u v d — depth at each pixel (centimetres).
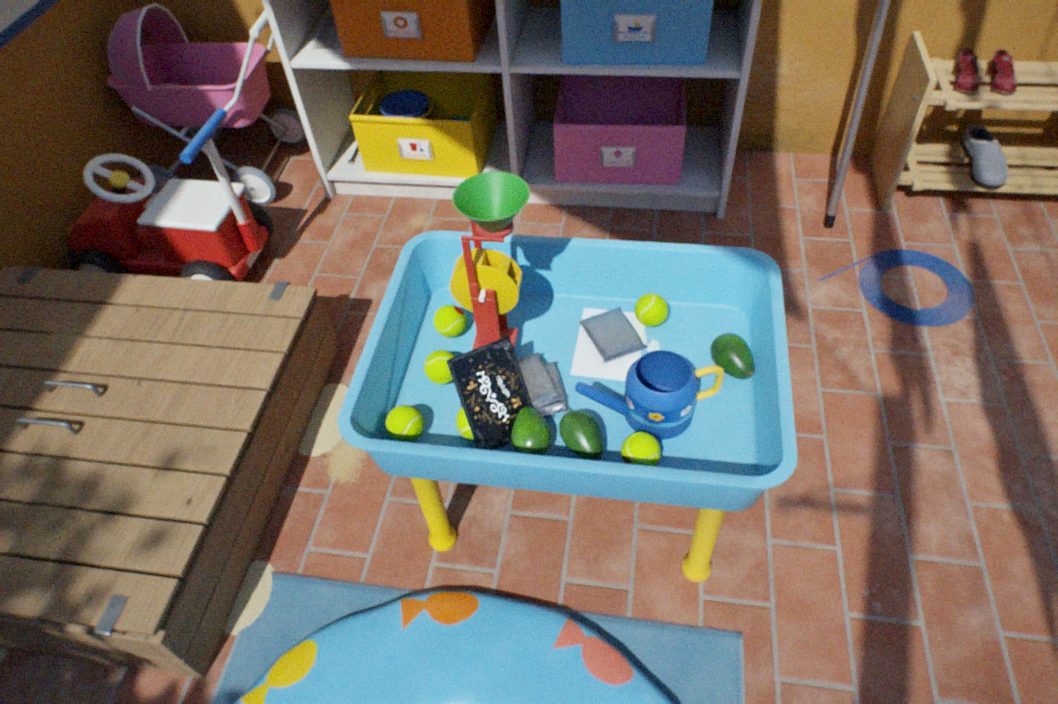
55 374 168.5
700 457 128.9
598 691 134.9
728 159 208.7
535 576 155.2
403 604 148.7
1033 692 135.3
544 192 231.0
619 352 143.6
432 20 193.5
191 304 180.6
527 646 141.2
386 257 222.5
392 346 139.8
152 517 144.2
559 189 226.1
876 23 183.0
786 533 158.0
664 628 146.6
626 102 234.6
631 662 139.8
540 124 247.2
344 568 159.0
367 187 240.3
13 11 192.3
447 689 137.2
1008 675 137.4
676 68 192.4
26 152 199.6
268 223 222.7
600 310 152.8
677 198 225.1
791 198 228.8
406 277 146.2
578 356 145.2
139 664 144.6
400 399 141.1
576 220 228.2
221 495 146.6
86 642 137.9
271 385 163.3
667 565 155.0
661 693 135.9
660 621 147.5
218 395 161.6
